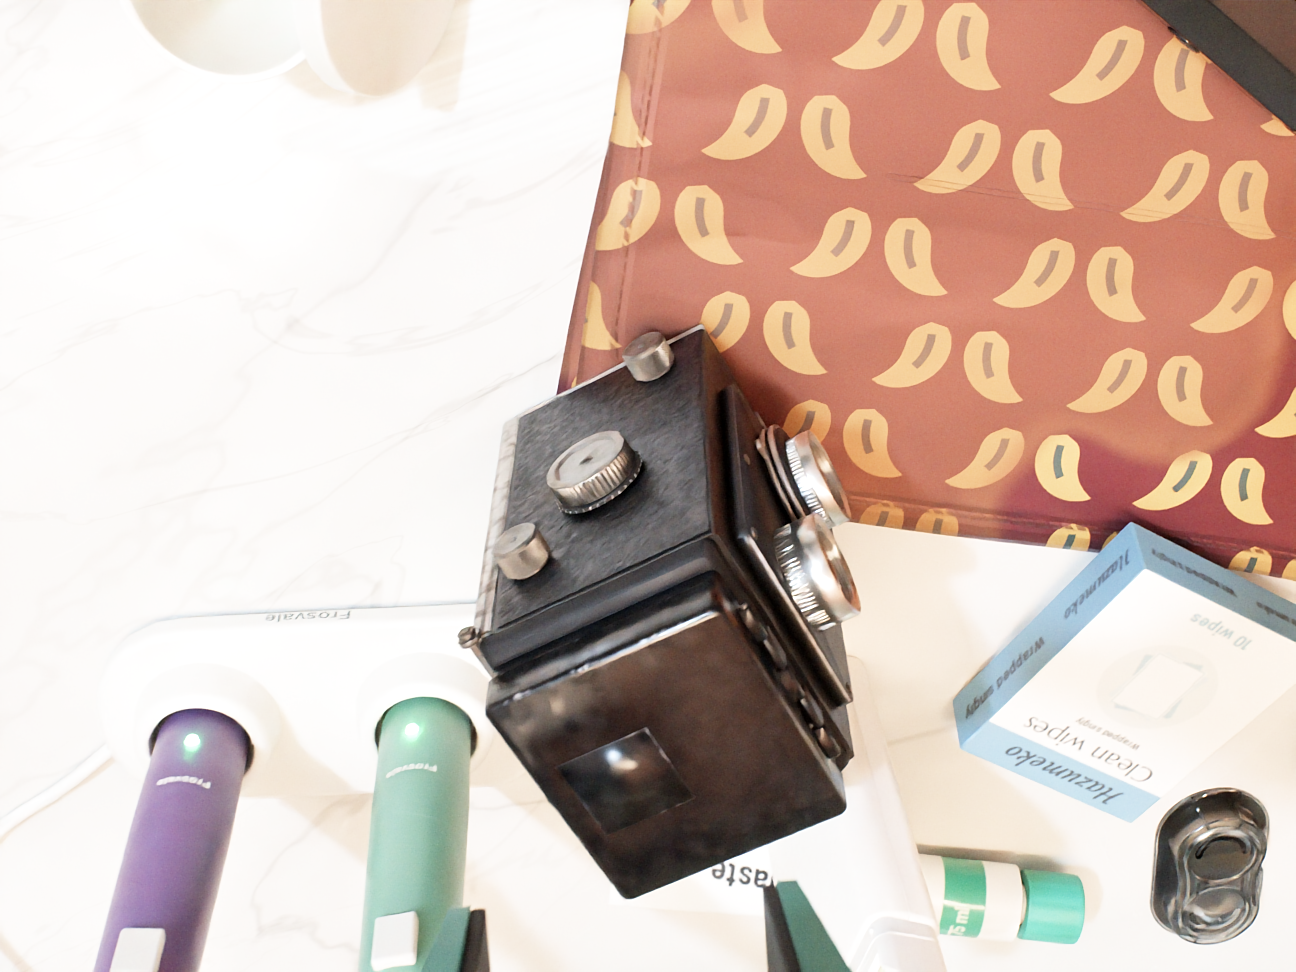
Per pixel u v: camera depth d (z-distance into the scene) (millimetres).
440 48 451
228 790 504
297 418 503
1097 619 516
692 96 459
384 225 474
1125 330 503
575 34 450
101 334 485
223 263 477
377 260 479
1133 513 535
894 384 507
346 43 403
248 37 424
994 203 480
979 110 466
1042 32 456
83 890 589
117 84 450
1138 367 509
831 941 209
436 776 496
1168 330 503
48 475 507
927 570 544
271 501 516
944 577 545
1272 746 589
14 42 443
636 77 455
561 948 617
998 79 462
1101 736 548
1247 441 524
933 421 514
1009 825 600
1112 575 517
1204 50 433
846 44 455
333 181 467
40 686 545
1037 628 541
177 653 527
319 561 528
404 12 418
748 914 603
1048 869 612
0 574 523
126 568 525
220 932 602
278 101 455
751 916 614
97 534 518
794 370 502
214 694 521
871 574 543
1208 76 465
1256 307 502
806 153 469
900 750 580
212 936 603
